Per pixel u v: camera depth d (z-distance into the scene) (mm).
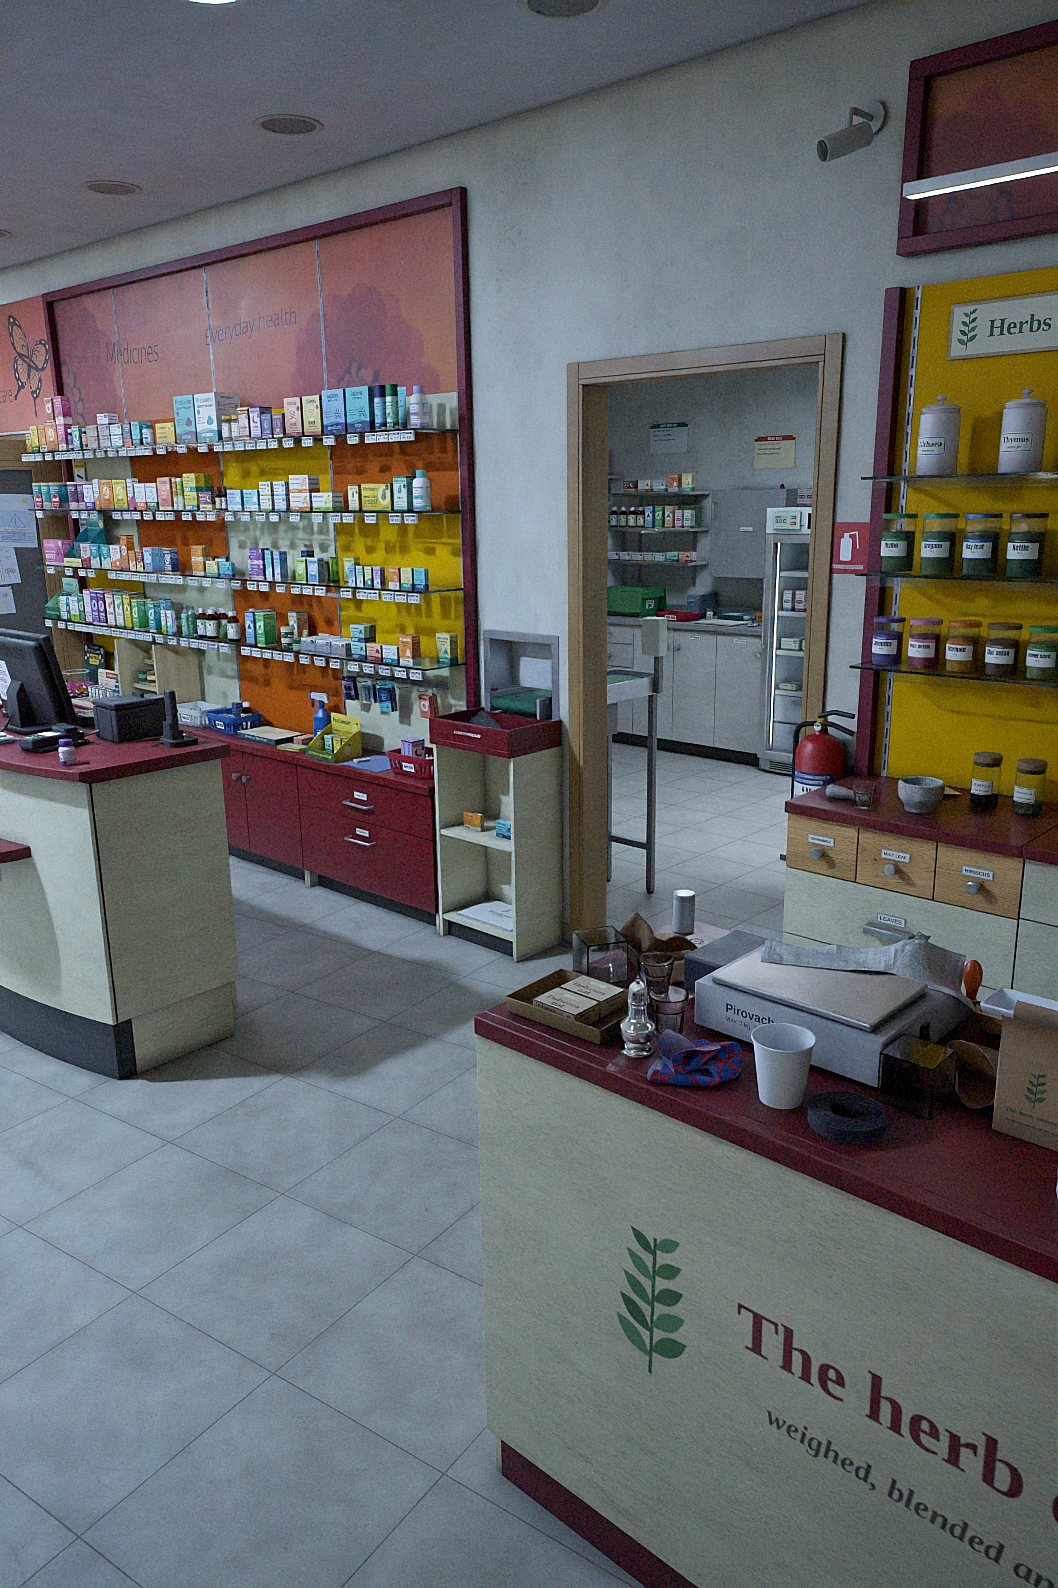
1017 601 3156
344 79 3644
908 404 3250
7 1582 1958
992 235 2997
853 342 3349
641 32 3307
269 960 4499
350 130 4147
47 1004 3664
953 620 3175
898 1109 1601
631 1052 1758
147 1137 3274
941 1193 1412
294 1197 2984
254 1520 2059
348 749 5043
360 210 4601
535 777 4346
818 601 3570
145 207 5224
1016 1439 1382
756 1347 1631
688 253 3653
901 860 3072
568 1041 1809
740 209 3506
